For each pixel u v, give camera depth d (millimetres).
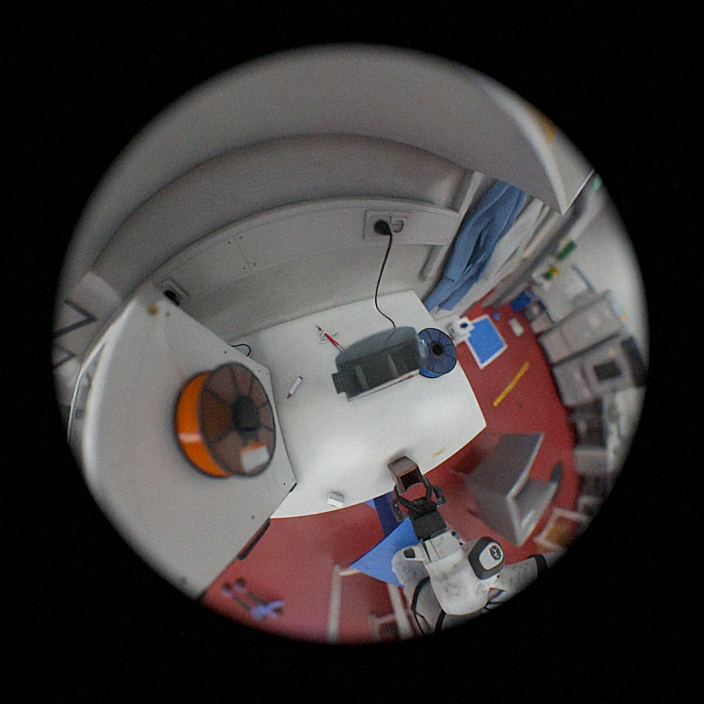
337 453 395
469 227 365
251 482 178
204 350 202
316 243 300
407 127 71
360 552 571
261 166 139
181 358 143
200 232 185
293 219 229
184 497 55
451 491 838
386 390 493
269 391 441
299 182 200
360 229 299
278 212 204
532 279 1388
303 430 425
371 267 515
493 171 102
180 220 133
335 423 440
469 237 407
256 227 210
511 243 412
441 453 381
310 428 430
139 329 74
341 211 246
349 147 152
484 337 1648
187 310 325
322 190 233
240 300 419
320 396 480
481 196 268
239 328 528
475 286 761
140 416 54
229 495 117
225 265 243
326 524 738
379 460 384
